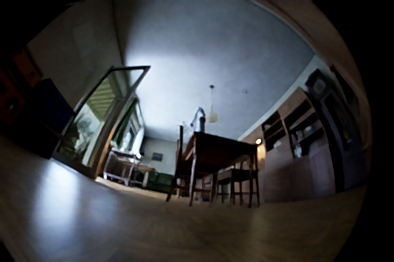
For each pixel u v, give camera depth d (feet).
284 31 1.988
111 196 1.604
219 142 3.884
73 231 0.271
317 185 1.913
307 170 2.741
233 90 7.767
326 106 1.827
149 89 9.461
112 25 3.715
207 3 2.496
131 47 5.711
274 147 6.444
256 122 10.110
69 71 2.934
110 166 8.400
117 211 0.913
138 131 15.498
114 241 0.367
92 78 4.666
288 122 5.276
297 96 3.799
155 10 3.238
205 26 3.919
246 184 7.818
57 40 1.399
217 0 2.159
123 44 5.432
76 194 0.842
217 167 6.585
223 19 3.196
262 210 2.044
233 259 0.302
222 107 9.820
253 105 8.438
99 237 0.343
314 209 0.645
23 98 0.879
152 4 2.839
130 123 12.842
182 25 4.111
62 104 2.432
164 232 0.686
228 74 6.622
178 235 0.663
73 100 3.881
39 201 0.272
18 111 0.818
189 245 0.503
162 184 13.127
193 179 3.295
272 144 7.129
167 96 9.980
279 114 6.198
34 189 0.325
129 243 0.400
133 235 0.511
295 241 0.230
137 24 4.093
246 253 0.332
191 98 9.693
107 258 0.218
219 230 0.826
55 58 1.853
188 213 1.717
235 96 8.244
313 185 2.144
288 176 3.946
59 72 2.418
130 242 0.414
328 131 2.084
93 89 5.092
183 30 4.418
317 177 2.032
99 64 4.700
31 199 0.219
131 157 8.405
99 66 4.782
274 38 2.833
